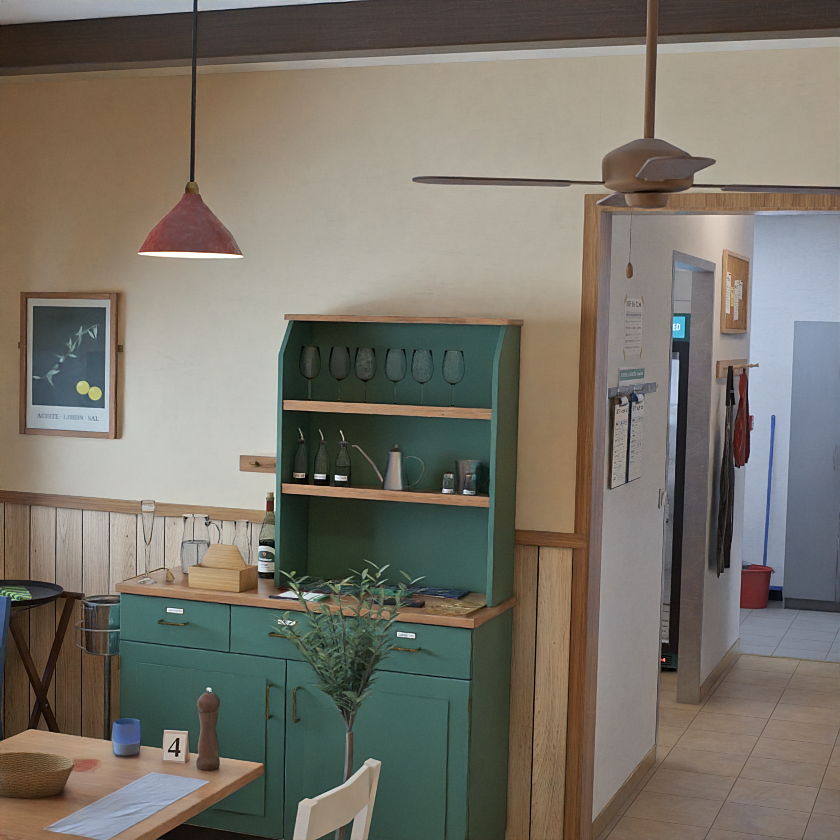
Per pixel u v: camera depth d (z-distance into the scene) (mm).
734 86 4650
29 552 5711
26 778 3250
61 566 5659
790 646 8569
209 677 4917
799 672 7904
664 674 7793
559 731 4969
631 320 5377
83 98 5517
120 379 5520
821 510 9627
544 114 4878
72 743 3714
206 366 5385
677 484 7726
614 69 4786
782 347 10105
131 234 5471
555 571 4946
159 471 5479
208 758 3522
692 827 5362
